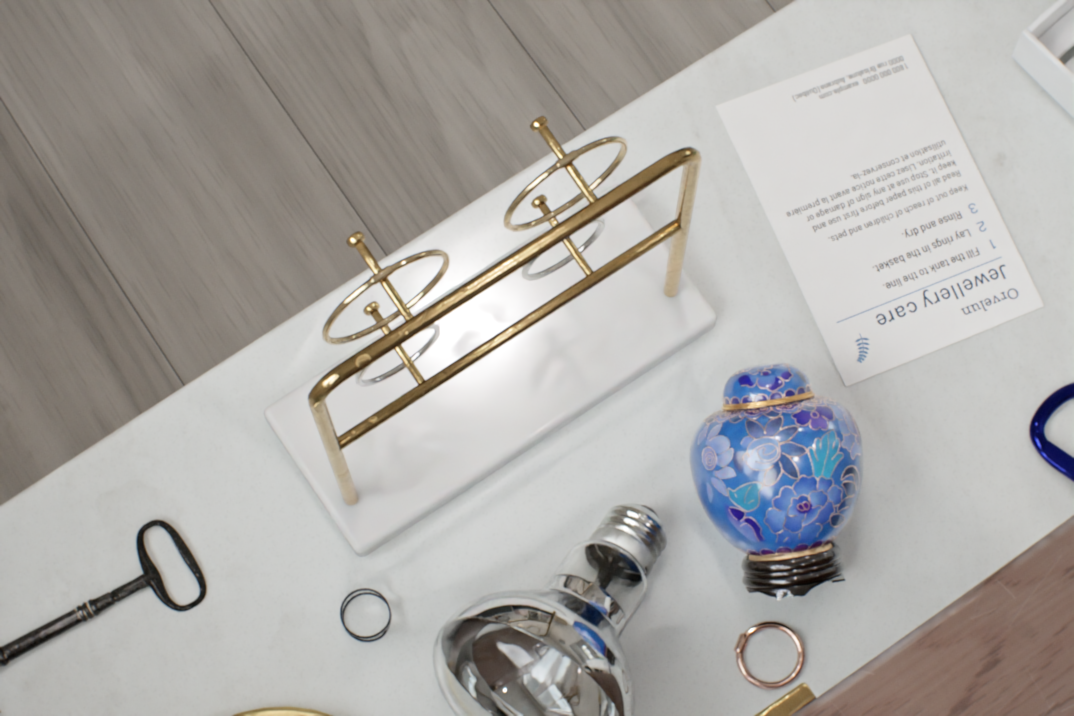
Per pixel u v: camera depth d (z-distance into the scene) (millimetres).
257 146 1890
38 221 1871
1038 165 947
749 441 848
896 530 904
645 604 896
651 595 897
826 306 928
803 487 847
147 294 1854
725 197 943
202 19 1922
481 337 911
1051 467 911
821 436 849
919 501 907
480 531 904
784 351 924
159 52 1913
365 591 897
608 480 909
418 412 902
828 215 939
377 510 891
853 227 938
